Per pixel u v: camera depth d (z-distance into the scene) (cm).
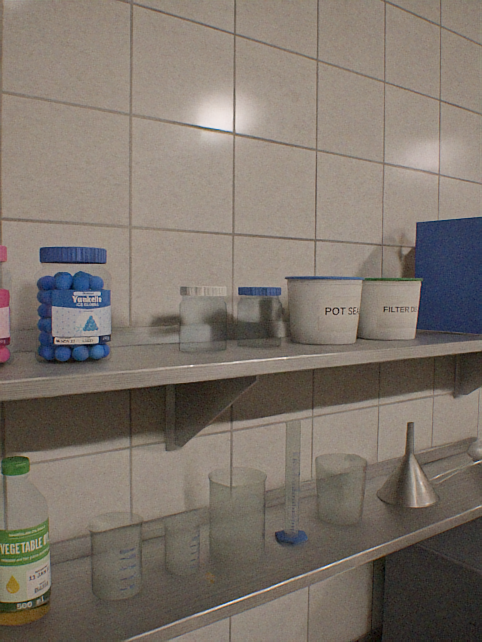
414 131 136.1
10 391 60.9
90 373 66.1
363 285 109.6
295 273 116.7
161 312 99.6
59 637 70.4
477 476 133.1
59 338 71.5
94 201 91.6
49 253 71.9
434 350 103.1
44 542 74.0
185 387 98.6
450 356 148.9
